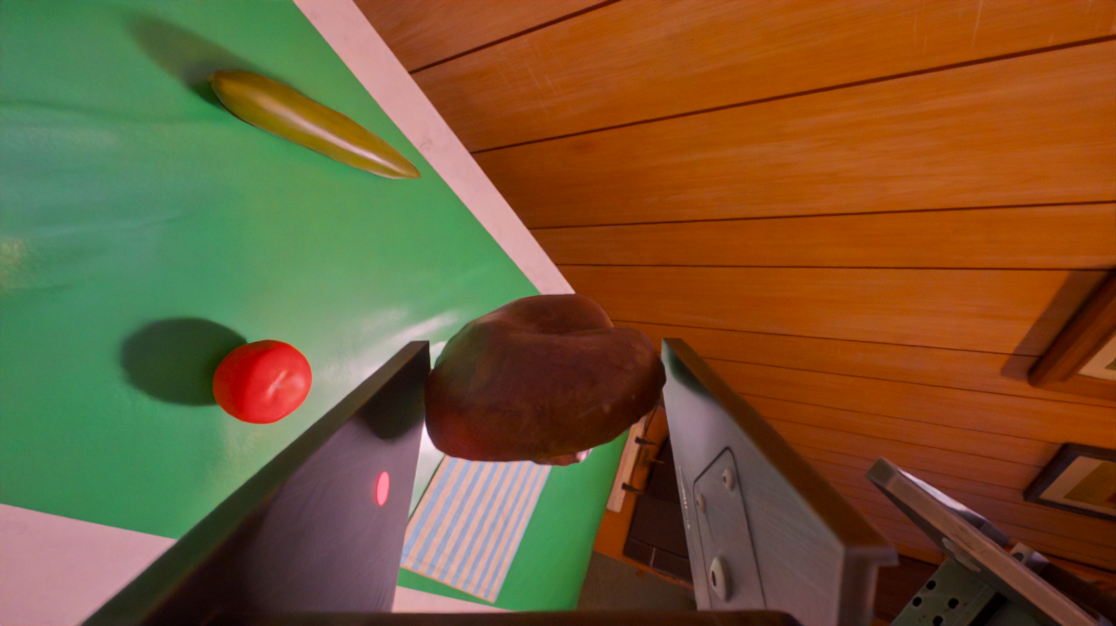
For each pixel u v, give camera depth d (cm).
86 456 28.1
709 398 7.8
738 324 112.2
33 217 25.9
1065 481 120.3
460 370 9.9
